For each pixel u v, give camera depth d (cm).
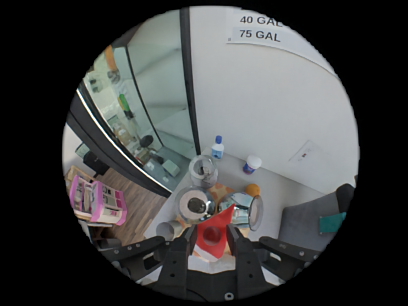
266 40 7.1
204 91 28.9
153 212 89.4
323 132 13.6
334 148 12.1
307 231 9.0
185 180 38.5
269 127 26.9
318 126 14.2
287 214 21.7
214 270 10.3
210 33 10.3
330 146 13.4
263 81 17.1
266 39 6.9
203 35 11.2
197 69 22.4
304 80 9.5
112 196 70.2
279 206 27.7
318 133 15.3
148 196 104.6
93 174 95.4
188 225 25.0
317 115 12.7
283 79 13.3
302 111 15.7
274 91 17.5
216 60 17.8
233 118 32.5
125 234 54.2
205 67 20.9
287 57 8.1
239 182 37.8
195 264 14.3
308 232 8.5
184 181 38.1
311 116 14.4
